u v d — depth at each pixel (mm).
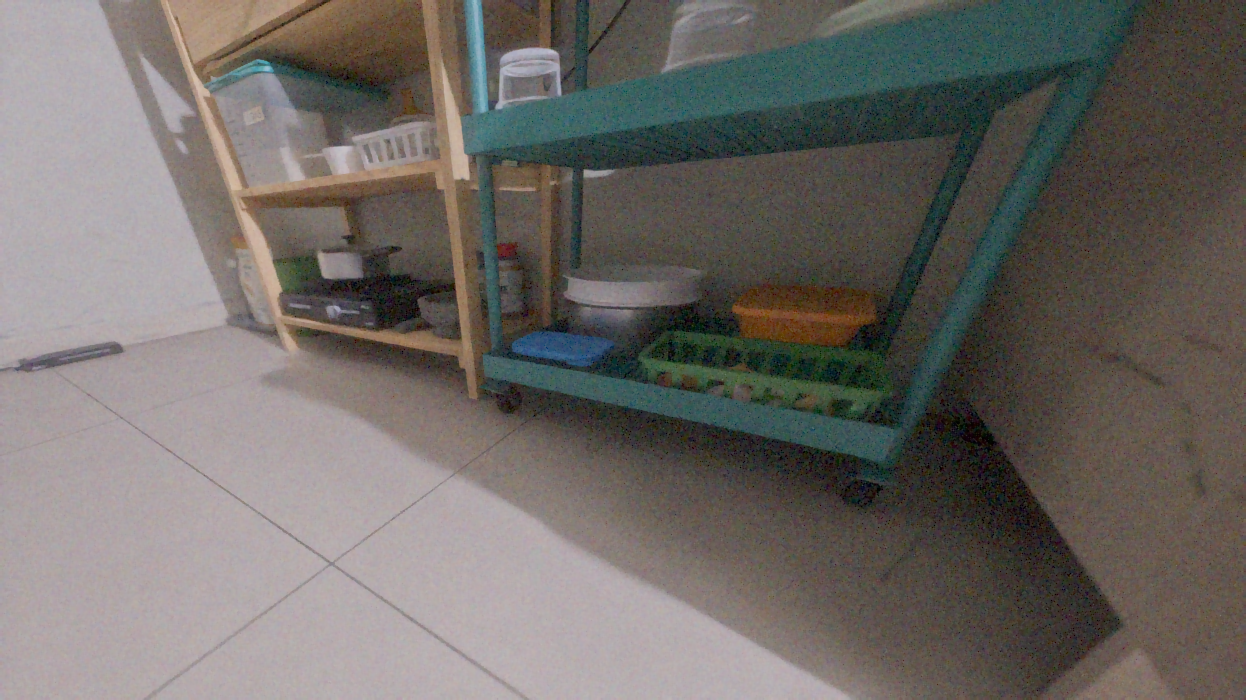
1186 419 225
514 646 313
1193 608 195
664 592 351
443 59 497
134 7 1053
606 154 515
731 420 415
